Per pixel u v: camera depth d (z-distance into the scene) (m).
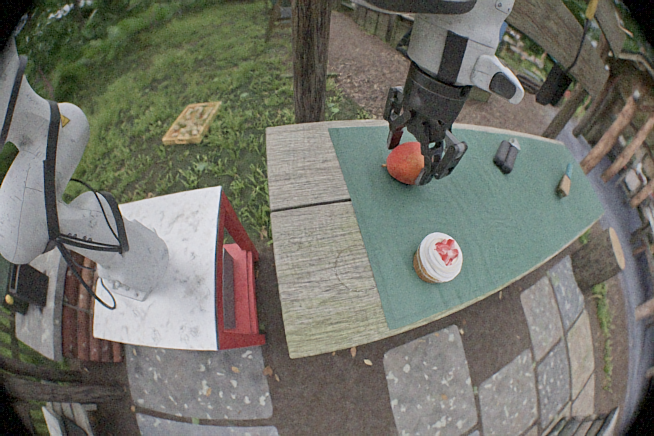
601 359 0.537
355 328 0.248
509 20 0.218
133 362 0.608
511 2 0.075
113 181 1.099
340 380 0.705
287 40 2.392
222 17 4.345
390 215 0.330
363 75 1.916
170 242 0.433
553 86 0.346
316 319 0.251
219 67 1.972
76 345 0.355
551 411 0.480
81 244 0.178
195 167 1.179
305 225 0.314
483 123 1.725
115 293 0.350
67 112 0.130
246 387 0.658
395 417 0.623
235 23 3.508
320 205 0.335
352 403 0.657
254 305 0.708
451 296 0.271
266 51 2.221
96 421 0.335
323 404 0.651
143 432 0.428
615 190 1.960
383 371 0.727
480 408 0.606
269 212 1.055
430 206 0.344
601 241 0.719
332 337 0.241
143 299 0.353
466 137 0.465
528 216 0.356
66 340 0.312
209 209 0.484
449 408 0.626
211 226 0.462
